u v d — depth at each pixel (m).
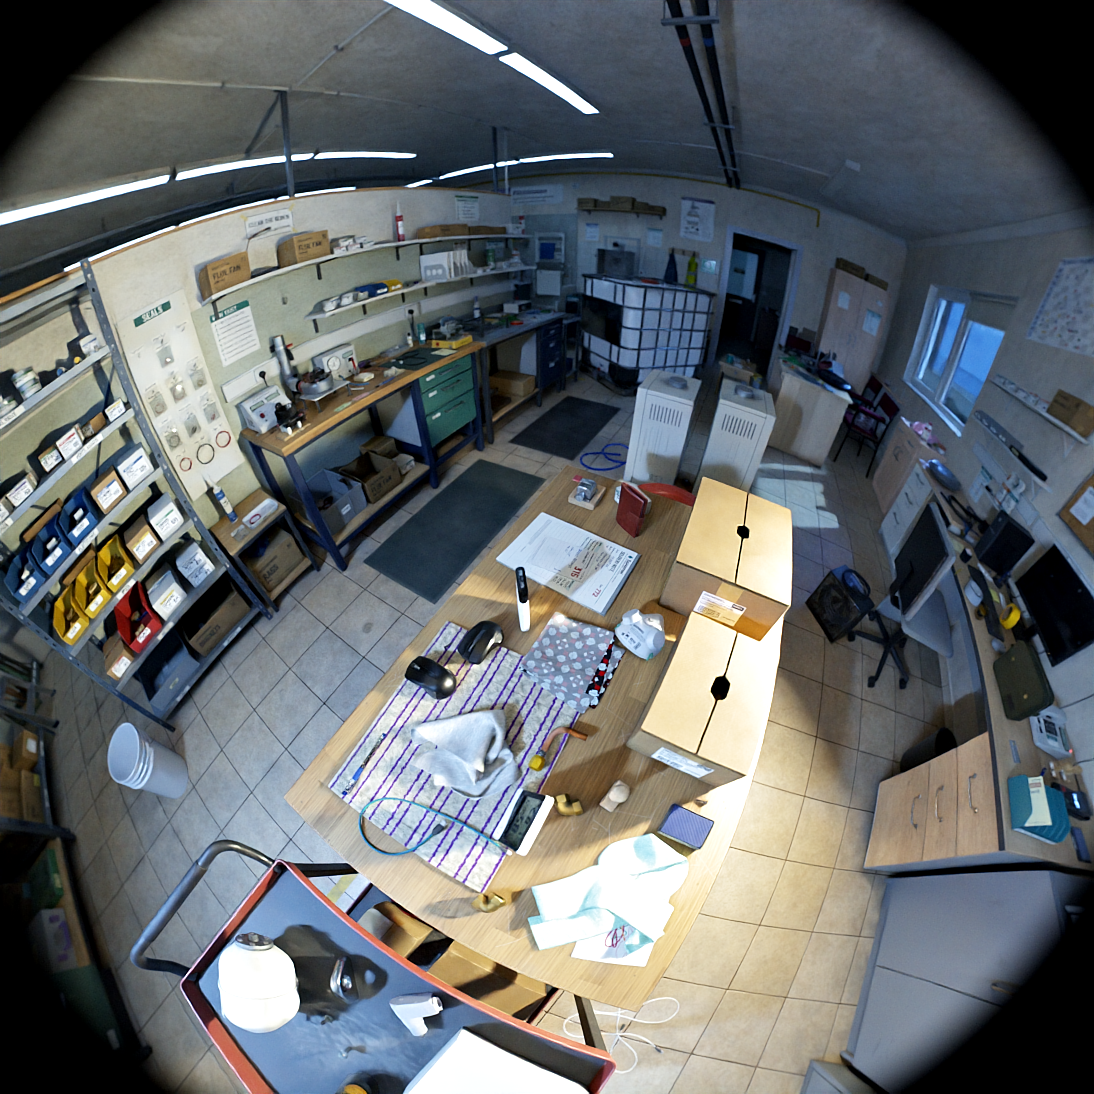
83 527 0.640
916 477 1.618
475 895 0.400
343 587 1.872
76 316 0.440
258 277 1.044
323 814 0.473
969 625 0.707
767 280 5.242
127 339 0.707
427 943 0.625
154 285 0.708
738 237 4.922
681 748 0.481
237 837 0.867
